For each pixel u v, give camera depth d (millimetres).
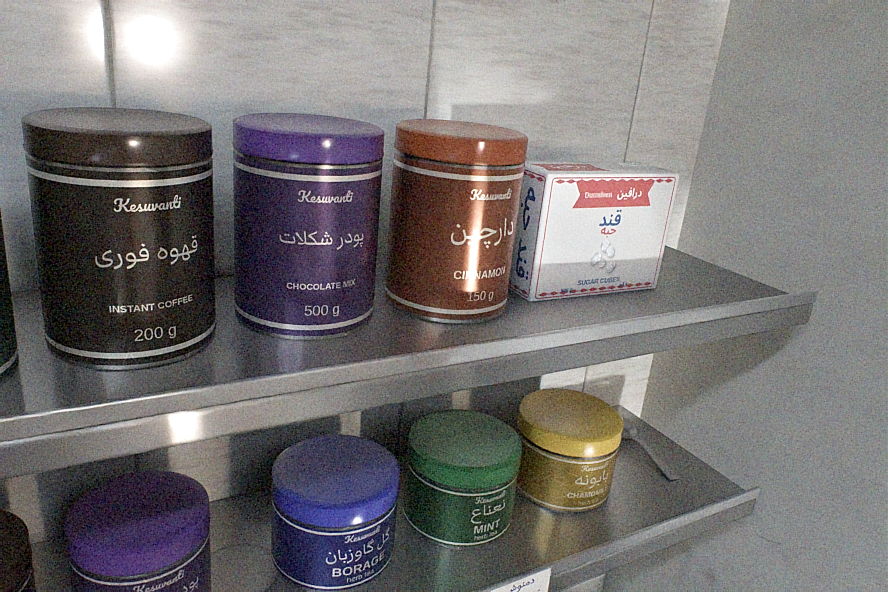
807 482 725
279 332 462
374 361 421
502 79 642
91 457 353
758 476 776
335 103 570
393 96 593
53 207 372
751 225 755
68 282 384
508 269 535
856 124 650
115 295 387
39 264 396
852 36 646
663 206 615
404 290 521
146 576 458
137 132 365
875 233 643
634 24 697
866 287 655
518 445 624
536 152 690
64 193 367
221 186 546
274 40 529
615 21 684
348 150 432
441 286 507
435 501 597
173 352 415
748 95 745
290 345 457
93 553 447
